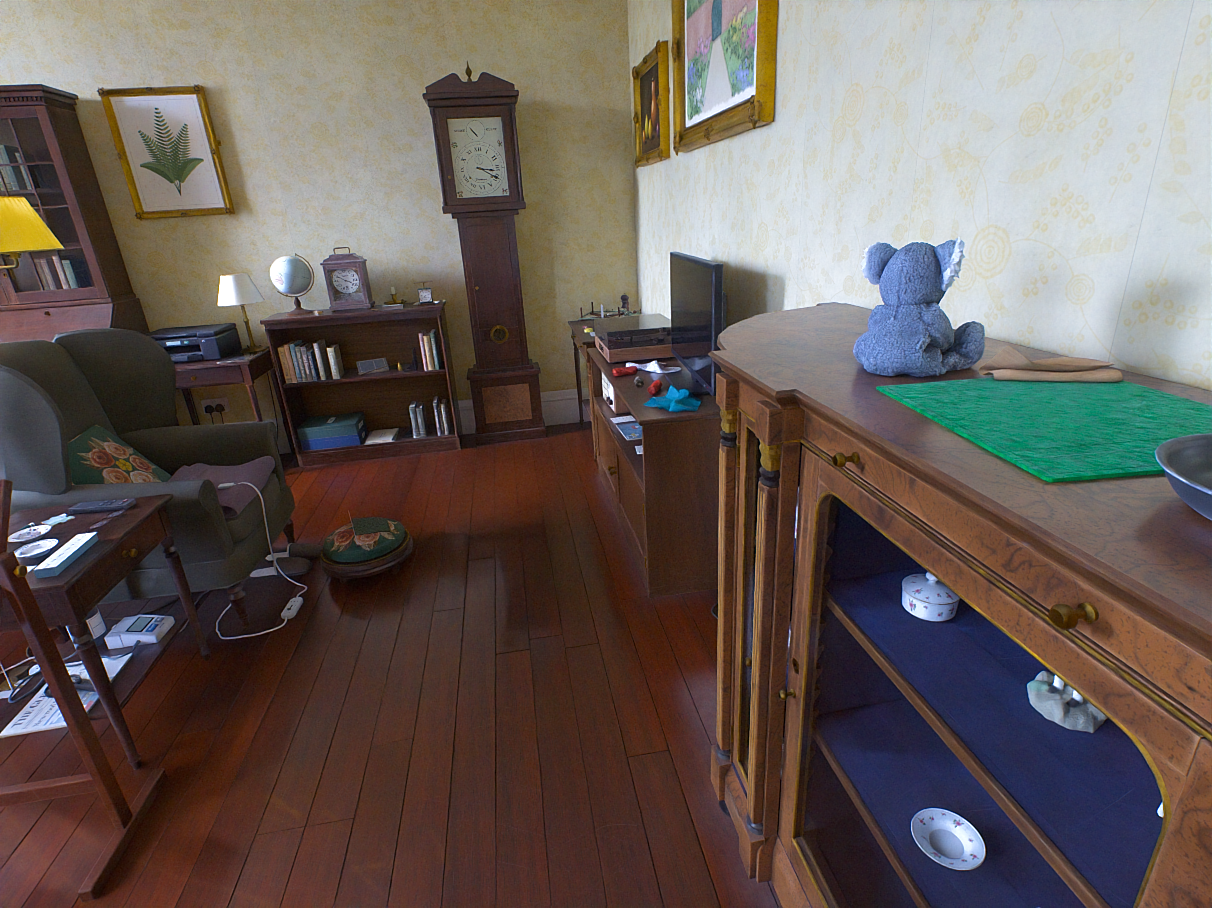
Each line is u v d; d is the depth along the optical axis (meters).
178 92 3.412
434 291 4.001
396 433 4.107
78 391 2.401
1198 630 0.385
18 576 1.289
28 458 1.977
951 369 0.942
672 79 2.939
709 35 2.355
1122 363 0.932
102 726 1.918
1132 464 0.590
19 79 3.302
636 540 2.524
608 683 1.976
